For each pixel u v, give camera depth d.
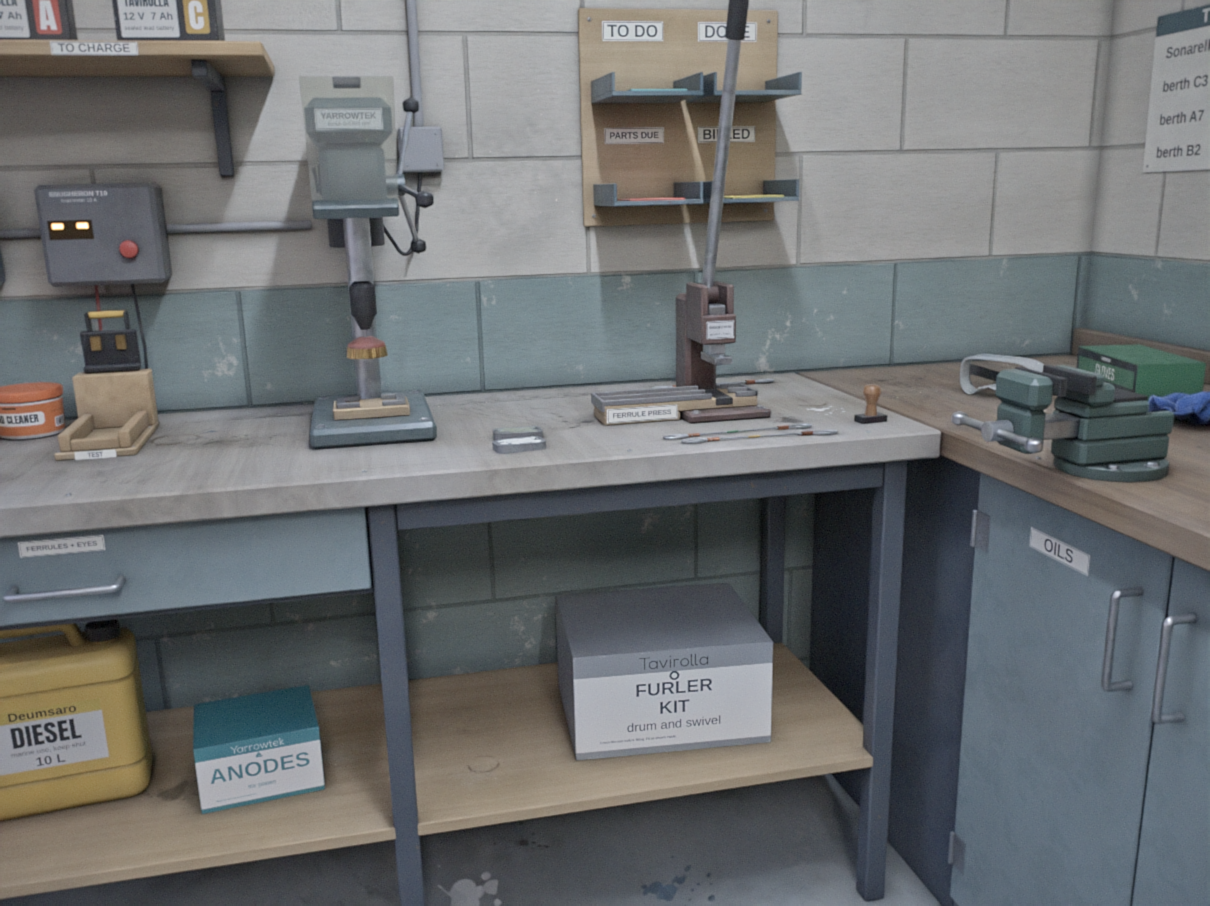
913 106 2.190
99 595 1.508
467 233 2.051
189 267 1.953
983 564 1.688
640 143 2.071
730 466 1.641
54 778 1.759
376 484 1.523
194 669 2.140
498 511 1.621
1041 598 1.548
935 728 1.916
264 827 1.718
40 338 1.926
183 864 1.642
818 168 2.177
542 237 2.085
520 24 1.979
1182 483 1.386
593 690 1.865
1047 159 2.287
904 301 2.293
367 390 1.902
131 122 1.874
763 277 2.208
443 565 2.205
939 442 1.713
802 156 2.163
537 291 2.109
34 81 1.825
